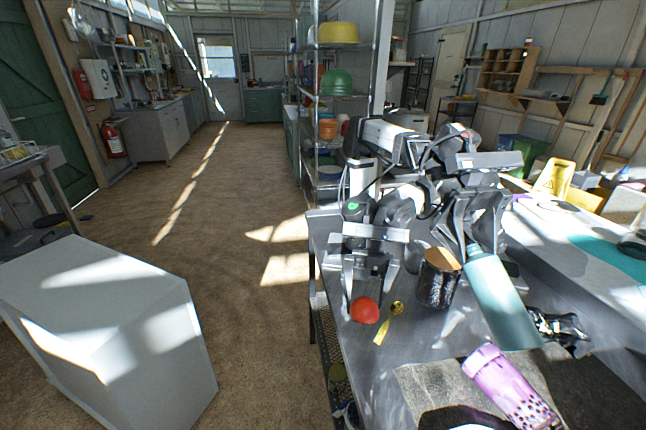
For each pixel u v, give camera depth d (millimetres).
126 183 3853
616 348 670
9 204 2364
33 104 2772
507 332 411
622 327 673
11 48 2577
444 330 712
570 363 633
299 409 1356
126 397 936
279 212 3117
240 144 5624
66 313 926
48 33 2882
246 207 3222
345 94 2127
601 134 2999
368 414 543
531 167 3947
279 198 3430
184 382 1182
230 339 1698
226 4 7851
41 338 1091
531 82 4104
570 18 3535
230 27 6733
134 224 2887
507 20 4424
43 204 2586
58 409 1362
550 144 3824
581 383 594
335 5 2958
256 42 6968
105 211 3136
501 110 4603
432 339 689
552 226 1159
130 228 2818
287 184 3814
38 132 2802
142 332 939
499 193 468
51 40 2915
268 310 1897
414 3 7091
